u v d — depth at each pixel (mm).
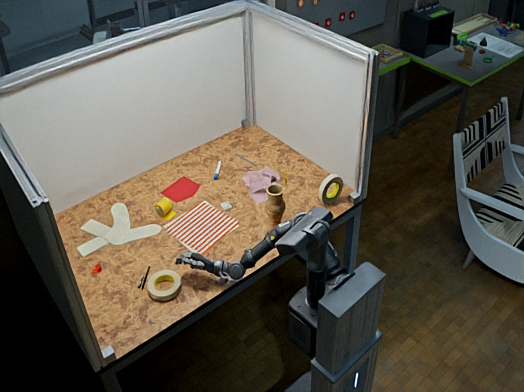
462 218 2930
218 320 2840
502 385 2498
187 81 2464
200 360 2634
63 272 1387
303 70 2367
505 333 2751
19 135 1988
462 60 3736
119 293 1910
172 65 2366
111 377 1716
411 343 2717
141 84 2294
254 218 2251
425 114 4624
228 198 2358
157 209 2251
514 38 4127
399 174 3908
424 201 3656
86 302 1872
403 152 4141
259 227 2206
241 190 2404
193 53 2418
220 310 2895
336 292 1526
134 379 2535
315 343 1691
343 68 2156
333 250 1867
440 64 3670
